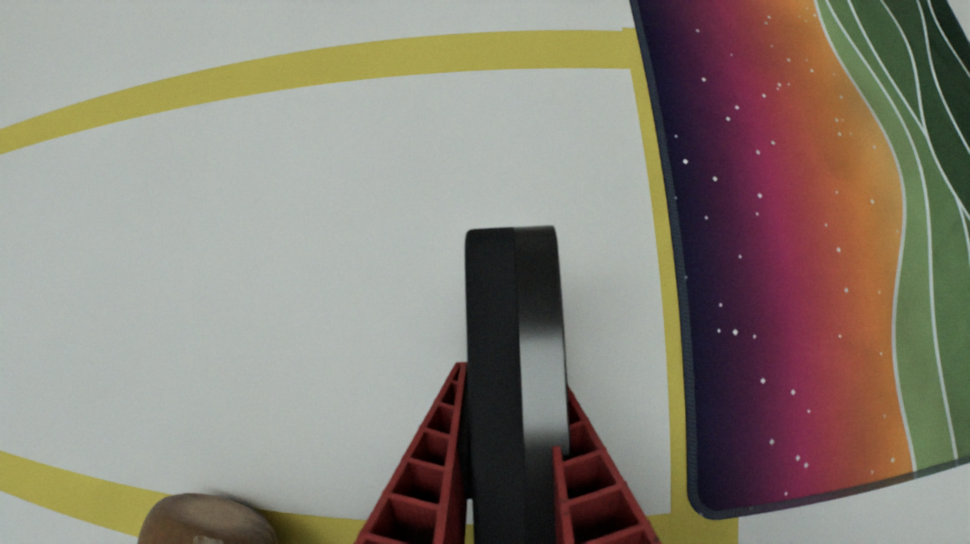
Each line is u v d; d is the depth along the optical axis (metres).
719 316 0.157
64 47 0.227
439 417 0.102
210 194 0.185
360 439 0.156
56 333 0.174
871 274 0.156
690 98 0.180
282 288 0.172
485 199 0.175
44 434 0.162
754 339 0.154
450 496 0.077
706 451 0.146
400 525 0.079
